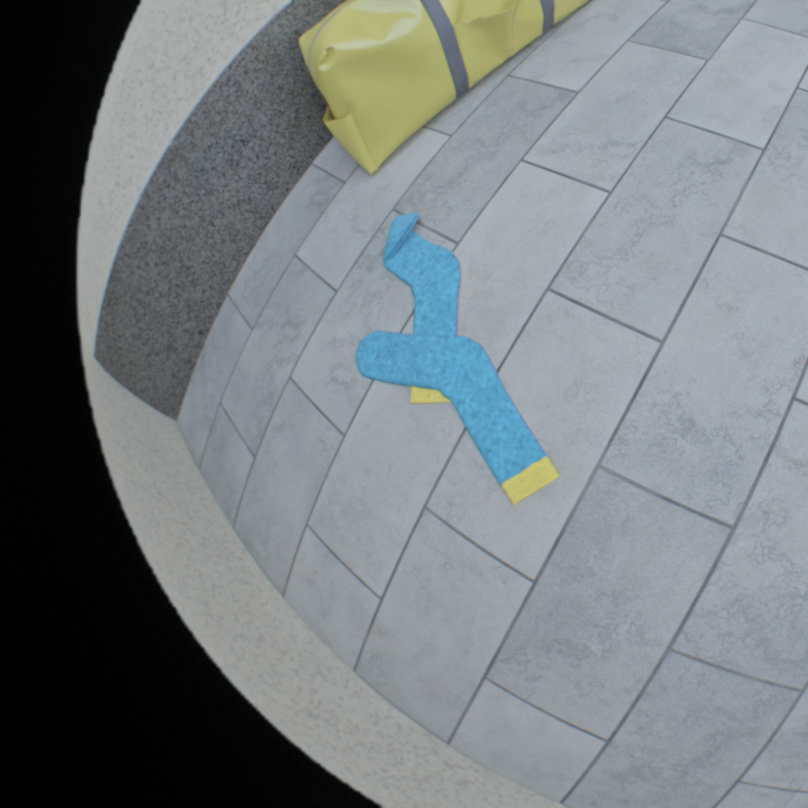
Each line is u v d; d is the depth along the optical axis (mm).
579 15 1129
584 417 675
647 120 935
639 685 487
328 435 639
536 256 796
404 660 466
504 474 624
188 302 632
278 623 382
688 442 659
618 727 448
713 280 774
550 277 778
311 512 569
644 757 419
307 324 734
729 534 599
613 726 448
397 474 620
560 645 513
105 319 319
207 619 191
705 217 828
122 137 303
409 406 673
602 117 942
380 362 697
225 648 173
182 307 613
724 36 1068
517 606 539
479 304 756
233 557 429
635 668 501
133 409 389
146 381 483
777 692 478
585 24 1106
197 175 586
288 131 820
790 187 857
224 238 718
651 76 998
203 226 643
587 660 504
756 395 690
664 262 789
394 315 746
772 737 437
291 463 605
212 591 275
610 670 498
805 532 595
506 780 360
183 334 623
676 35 1071
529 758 400
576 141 913
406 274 773
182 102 475
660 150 898
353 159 925
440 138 935
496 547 580
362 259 799
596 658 506
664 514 612
